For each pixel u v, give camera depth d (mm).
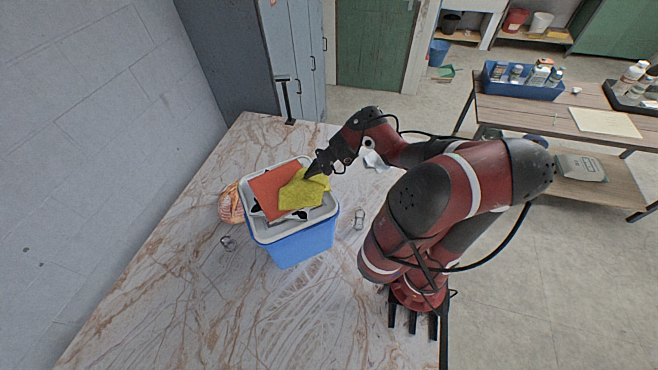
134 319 973
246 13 1263
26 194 917
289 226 839
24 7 813
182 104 1530
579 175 2116
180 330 944
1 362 935
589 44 3548
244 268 1079
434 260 665
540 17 3679
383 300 981
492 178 346
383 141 739
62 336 1130
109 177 1199
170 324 958
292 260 1031
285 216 831
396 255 481
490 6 3470
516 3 3782
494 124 1729
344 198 1274
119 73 1148
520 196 362
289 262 1033
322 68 2392
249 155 1481
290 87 1777
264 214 841
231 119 1913
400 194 390
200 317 969
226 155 1489
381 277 630
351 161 756
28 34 836
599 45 3522
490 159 356
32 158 914
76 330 1186
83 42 990
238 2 1232
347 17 2790
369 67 3157
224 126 1963
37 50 868
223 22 1334
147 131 1343
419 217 367
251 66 1498
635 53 3468
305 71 1989
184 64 1483
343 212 1225
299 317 957
